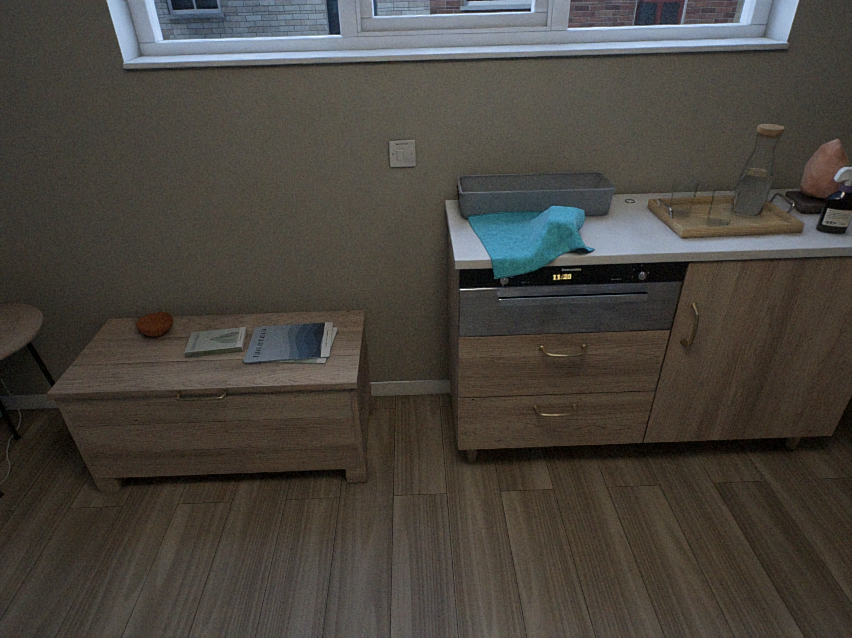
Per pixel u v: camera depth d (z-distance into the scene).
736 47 1.695
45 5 1.601
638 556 1.720
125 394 1.734
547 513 1.862
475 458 2.052
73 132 1.789
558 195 1.724
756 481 1.954
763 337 1.713
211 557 1.752
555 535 1.790
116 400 1.760
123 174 1.865
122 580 1.693
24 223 1.946
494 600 1.612
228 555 1.757
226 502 1.932
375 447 2.136
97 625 1.578
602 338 1.698
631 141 1.855
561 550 1.744
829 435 1.944
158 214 1.943
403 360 2.307
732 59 1.730
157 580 1.691
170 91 1.733
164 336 1.980
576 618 1.562
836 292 1.634
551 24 1.781
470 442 1.913
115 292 2.100
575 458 2.064
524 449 2.108
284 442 1.876
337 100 1.760
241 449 1.888
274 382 1.745
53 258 2.020
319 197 1.927
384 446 2.139
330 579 1.680
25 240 1.980
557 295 1.585
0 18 1.615
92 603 1.634
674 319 1.670
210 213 1.946
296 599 1.629
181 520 1.873
